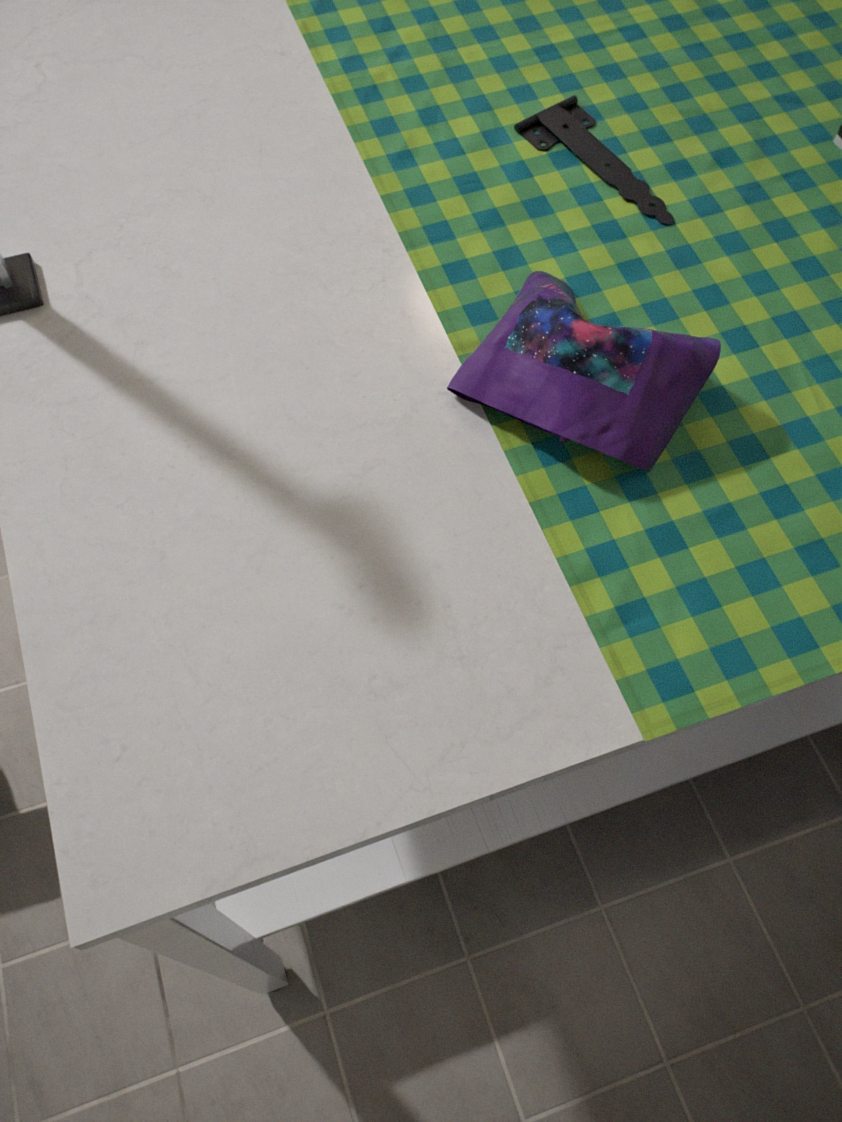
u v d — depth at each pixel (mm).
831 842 1380
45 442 765
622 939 1316
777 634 683
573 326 707
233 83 983
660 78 985
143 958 1304
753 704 673
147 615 691
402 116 957
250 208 895
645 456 729
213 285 848
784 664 672
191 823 619
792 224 883
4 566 1597
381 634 684
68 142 938
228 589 701
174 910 596
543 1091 1228
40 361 805
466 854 1145
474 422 775
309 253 867
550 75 988
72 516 731
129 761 639
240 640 681
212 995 1282
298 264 860
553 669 671
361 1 1049
